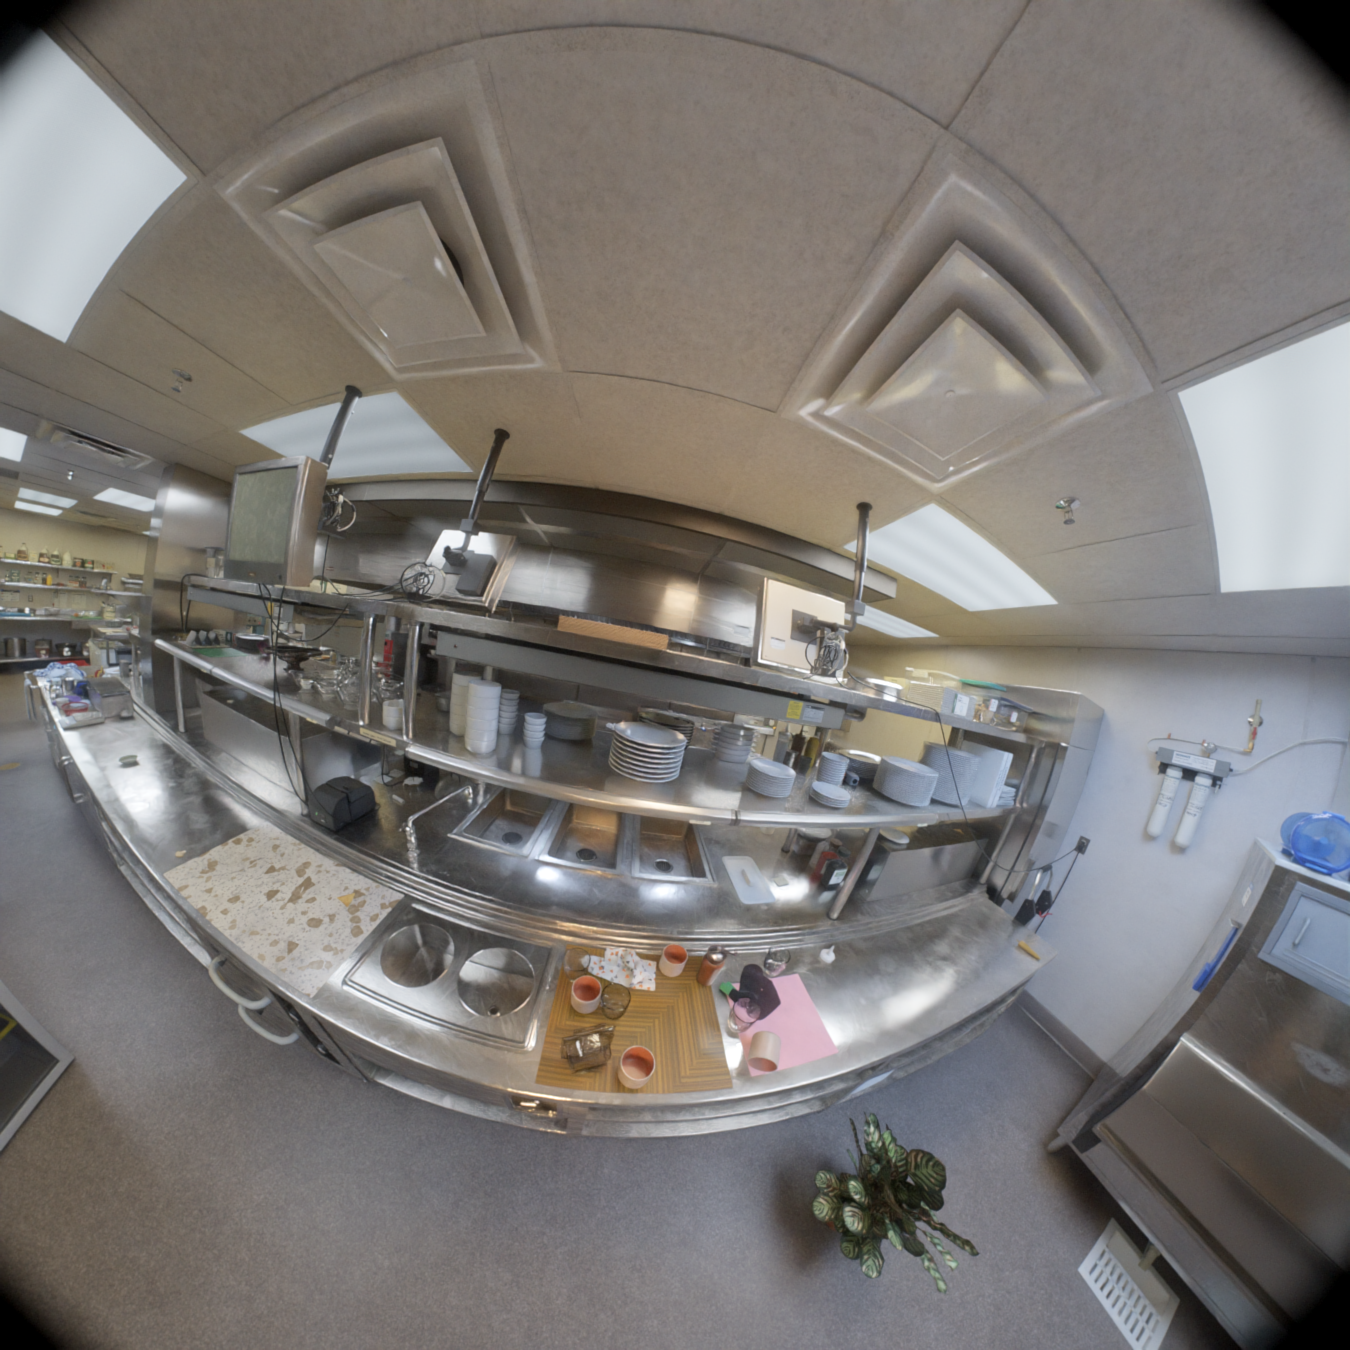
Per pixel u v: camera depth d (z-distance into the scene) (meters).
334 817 0.711
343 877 0.604
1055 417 0.229
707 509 1.248
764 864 1.278
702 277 0.280
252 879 0.390
